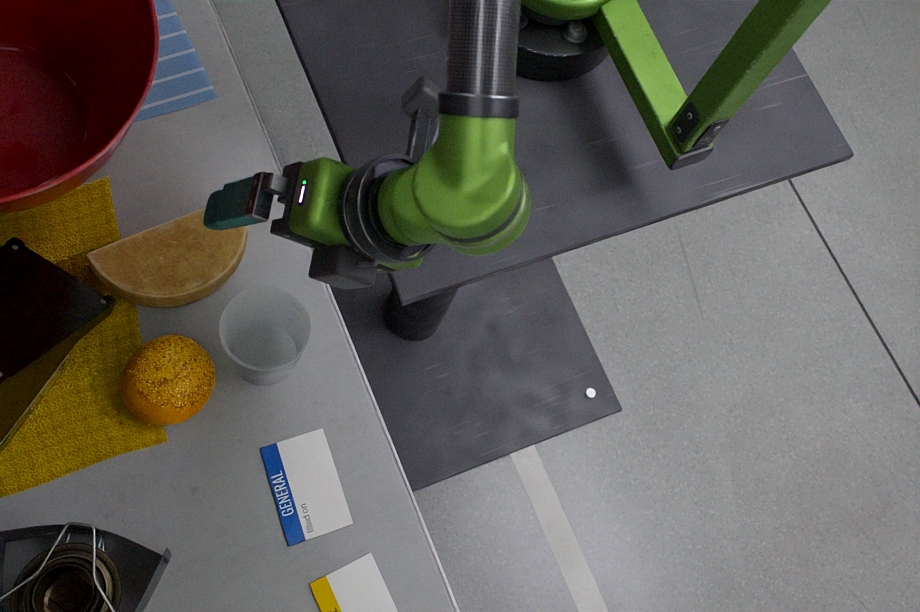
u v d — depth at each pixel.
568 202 0.970
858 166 2.236
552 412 1.878
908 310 2.121
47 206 0.888
